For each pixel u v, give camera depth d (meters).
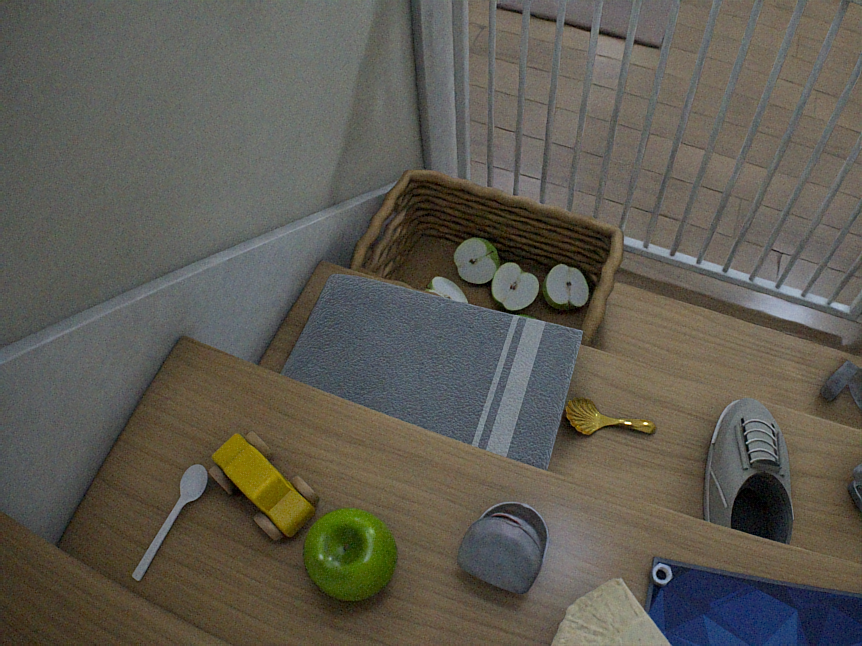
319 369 0.859
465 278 1.222
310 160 0.943
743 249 1.576
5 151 0.447
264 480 0.586
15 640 0.365
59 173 0.511
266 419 0.675
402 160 1.282
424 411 0.839
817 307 1.432
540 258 1.226
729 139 1.778
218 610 0.565
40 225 0.505
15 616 0.374
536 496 0.653
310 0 0.806
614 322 1.219
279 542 0.607
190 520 0.609
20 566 0.394
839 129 1.840
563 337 0.910
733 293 1.505
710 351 1.198
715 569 0.618
